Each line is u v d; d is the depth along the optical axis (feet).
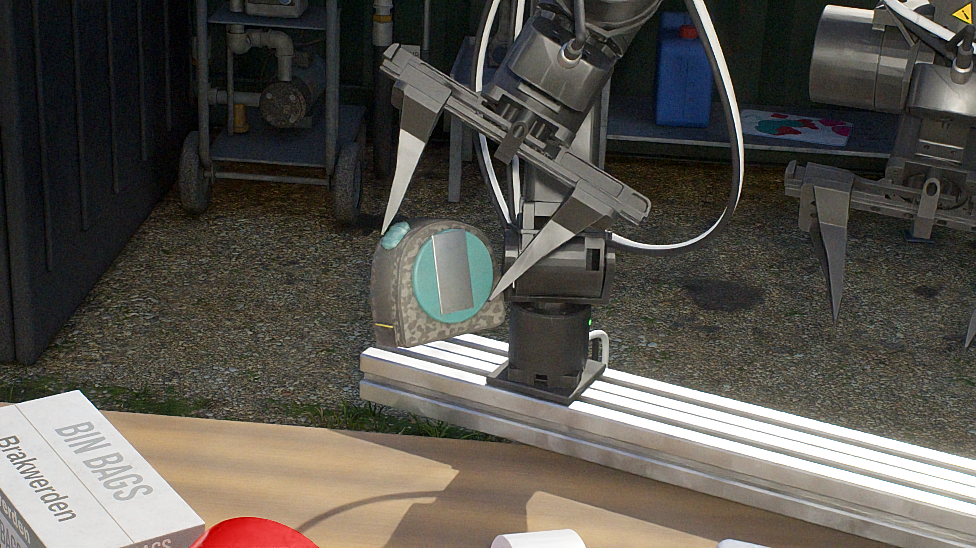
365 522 3.914
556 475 4.153
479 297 3.179
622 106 14.469
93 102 11.710
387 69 3.170
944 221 3.398
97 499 3.385
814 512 3.975
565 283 4.079
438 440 4.290
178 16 13.958
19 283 10.787
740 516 4.011
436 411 4.375
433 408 4.376
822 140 13.820
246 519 3.221
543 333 4.193
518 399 4.248
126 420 4.317
